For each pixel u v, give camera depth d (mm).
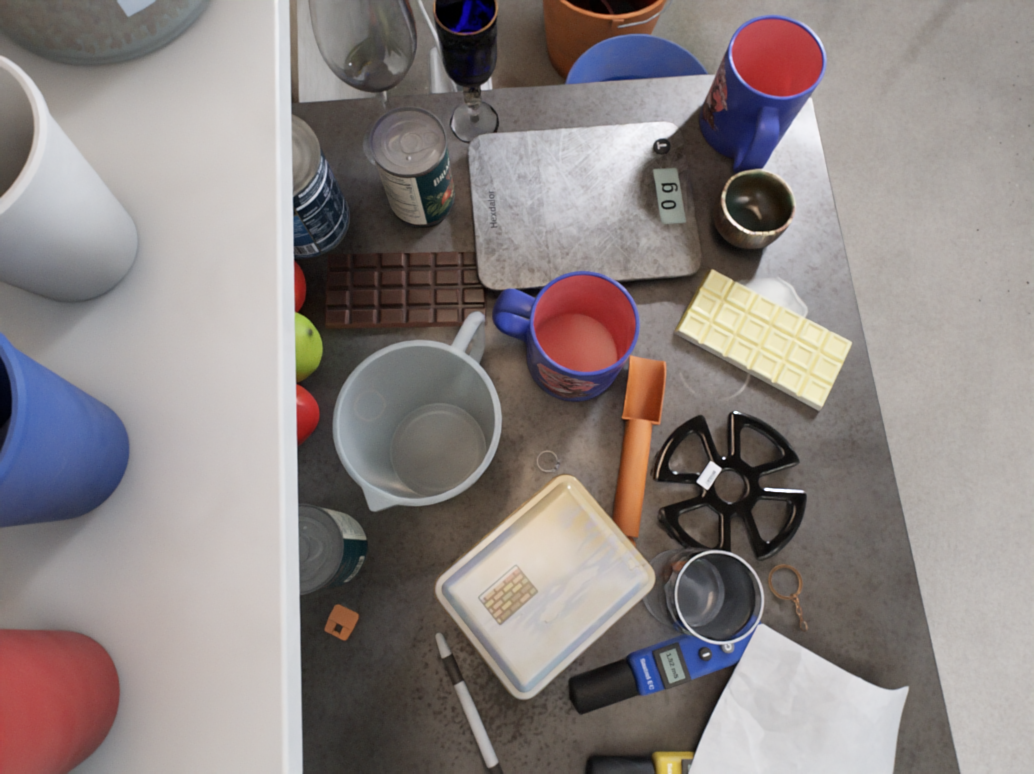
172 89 280
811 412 653
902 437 1518
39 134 194
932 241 1632
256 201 269
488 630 455
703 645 579
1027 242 1636
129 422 247
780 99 618
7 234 199
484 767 575
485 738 572
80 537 238
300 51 955
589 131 698
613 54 1456
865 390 659
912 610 612
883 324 1580
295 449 261
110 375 251
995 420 1532
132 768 221
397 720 582
